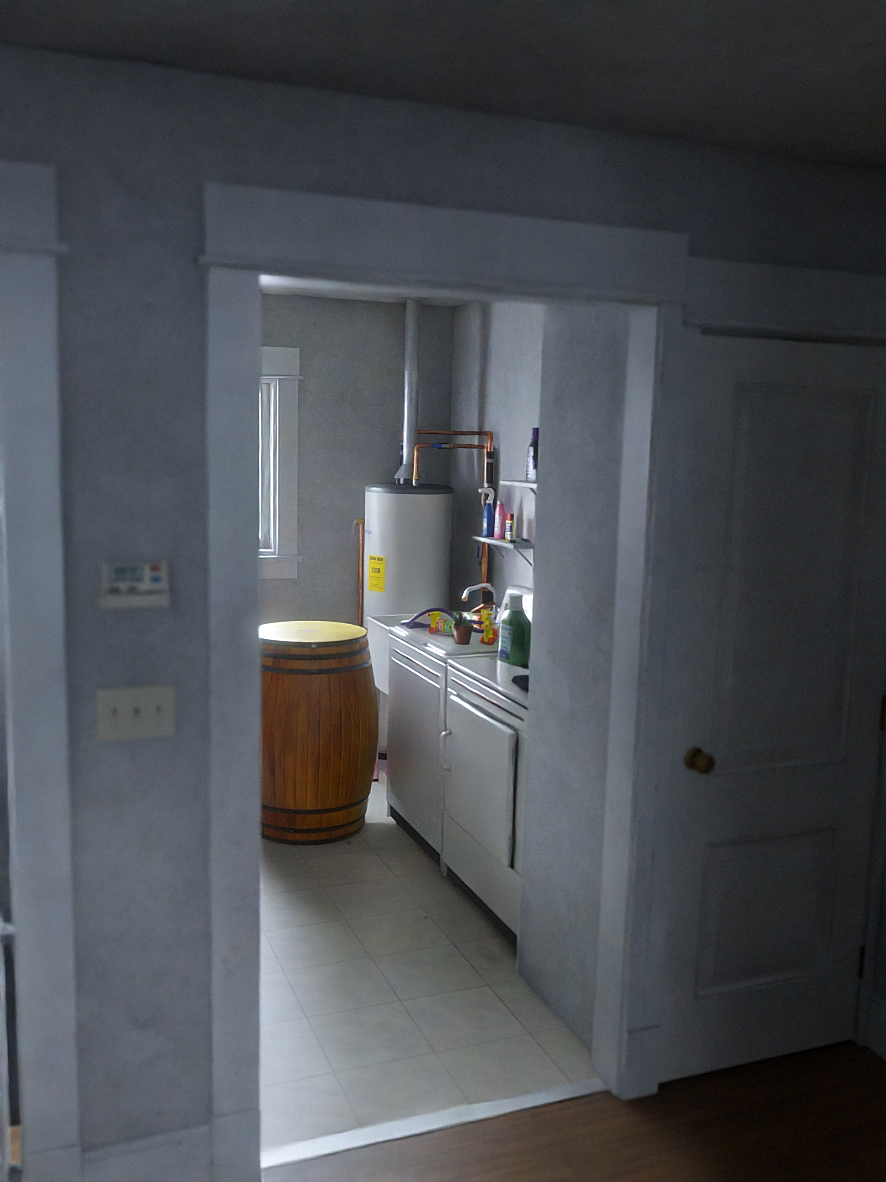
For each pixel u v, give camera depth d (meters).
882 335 2.850
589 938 3.139
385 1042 3.180
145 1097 2.454
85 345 2.175
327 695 4.555
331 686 4.563
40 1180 2.365
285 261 2.268
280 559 5.869
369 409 5.975
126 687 2.300
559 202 2.504
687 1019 2.996
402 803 4.755
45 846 2.269
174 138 2.179
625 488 2.803
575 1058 3.122
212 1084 2.486
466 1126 2.802
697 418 2.723
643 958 2.884
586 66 2.091
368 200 2.313
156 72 2.149
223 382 2.263
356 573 6.087
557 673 3.274
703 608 2.814
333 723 4.568
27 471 2.149
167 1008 2.442
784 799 3.008
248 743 2.398
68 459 2.195
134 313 2.200
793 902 3.079
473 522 5.901
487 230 2.420
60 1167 2.377
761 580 2.874
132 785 2.339
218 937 2.439
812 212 2.761
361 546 5.887
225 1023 2.475
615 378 2.909
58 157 2.107
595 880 3.095
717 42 1.948
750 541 2.842
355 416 5.952
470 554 5.954
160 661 2.322
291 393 5.782
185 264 2.222
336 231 2.298
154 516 2.273
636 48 1.988
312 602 6.017
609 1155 2.703
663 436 2.672
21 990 2.295
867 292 2.826
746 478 2.812
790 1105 2.926
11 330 2.101
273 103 2.239
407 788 4.678
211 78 2.188
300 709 4.533
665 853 2.860
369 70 2.146
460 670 4.073
